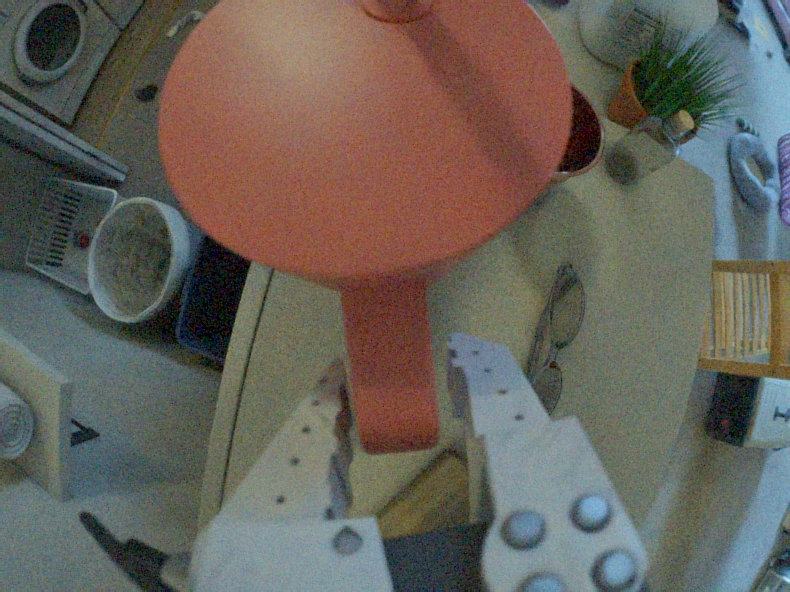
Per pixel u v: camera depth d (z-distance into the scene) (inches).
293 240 2.22
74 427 13.72
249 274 11.16
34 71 33.98
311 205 2.23
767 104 48.77
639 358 10.76
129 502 10.94
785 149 43.51
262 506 2.26
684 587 42.44
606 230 11.05
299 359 10.96
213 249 35.31
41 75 36.04
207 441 19.62
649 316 10.84
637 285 10.91
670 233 11.01
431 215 2.21
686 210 11.05
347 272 2.20
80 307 36.79
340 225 2.22
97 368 22.42
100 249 33.60
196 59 2.34
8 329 19.22
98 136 50.13
